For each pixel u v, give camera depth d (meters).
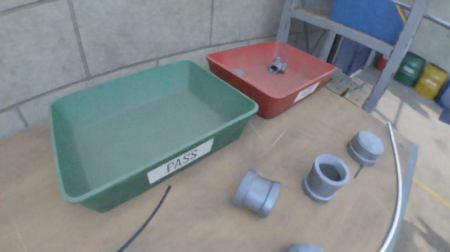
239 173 0.325
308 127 0.434
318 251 0.183
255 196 0.246
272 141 0.389
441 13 2.323
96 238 0.216
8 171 0.255
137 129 0.371
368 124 0.470
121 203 0.254
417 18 0.380
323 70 0.570
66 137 0.293
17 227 0.195
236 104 0.383
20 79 0.340
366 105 0.588
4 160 0.268
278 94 0.519
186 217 0.259
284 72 0.630
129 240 0.219
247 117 0.325
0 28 0.261
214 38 0.680
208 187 0.299
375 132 0.447
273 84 0.558
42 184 0.255
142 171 0.227
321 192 0.278
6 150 0.285
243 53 0.579
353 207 0.287
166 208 0.265
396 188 0.318
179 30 0.573
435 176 1.382
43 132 0.336
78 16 0.368
